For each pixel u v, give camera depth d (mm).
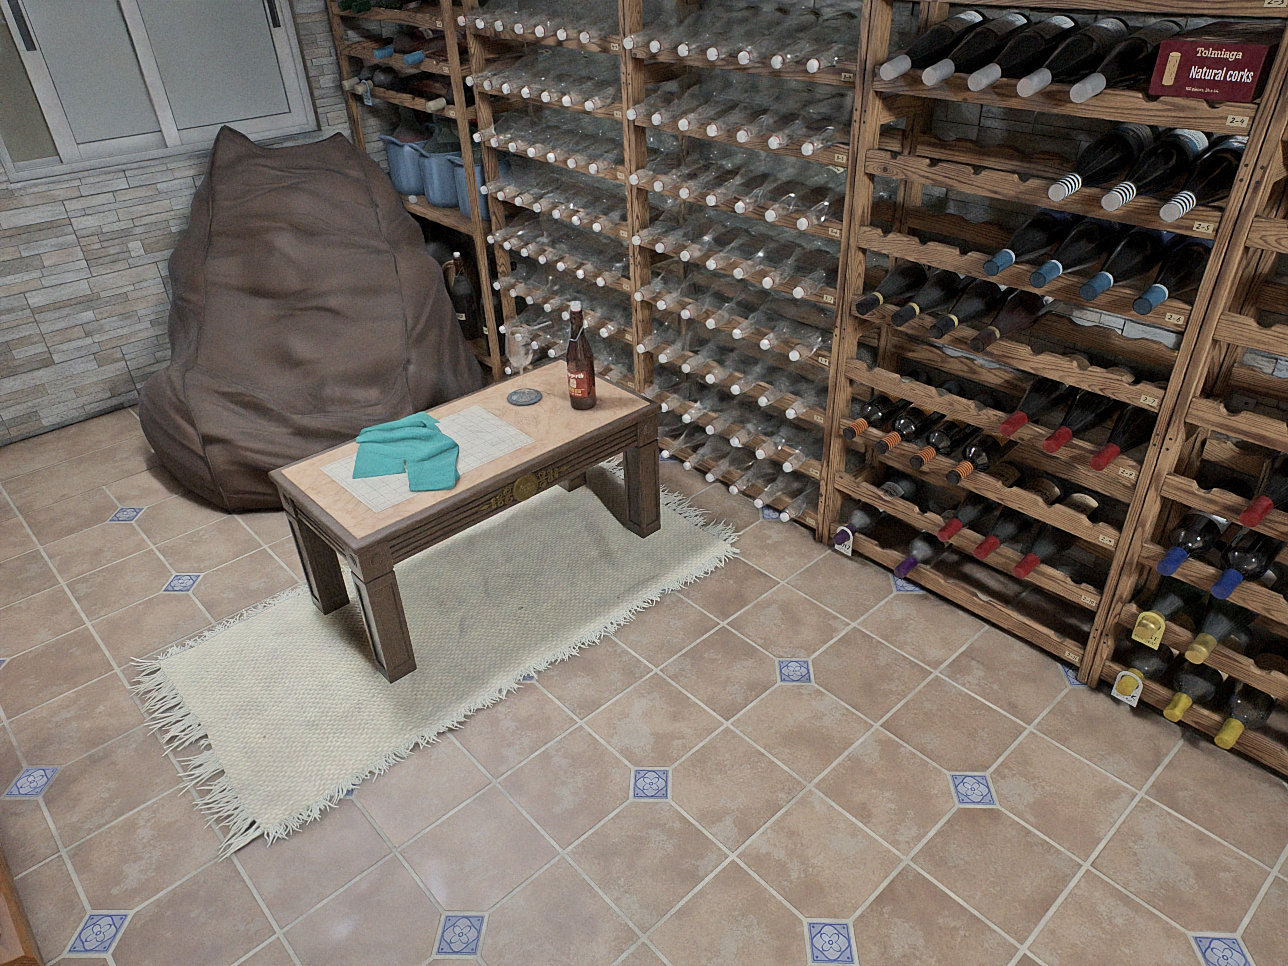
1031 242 1790
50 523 2703
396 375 2801
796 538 2522
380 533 1906
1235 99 1422
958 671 2083
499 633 2223
